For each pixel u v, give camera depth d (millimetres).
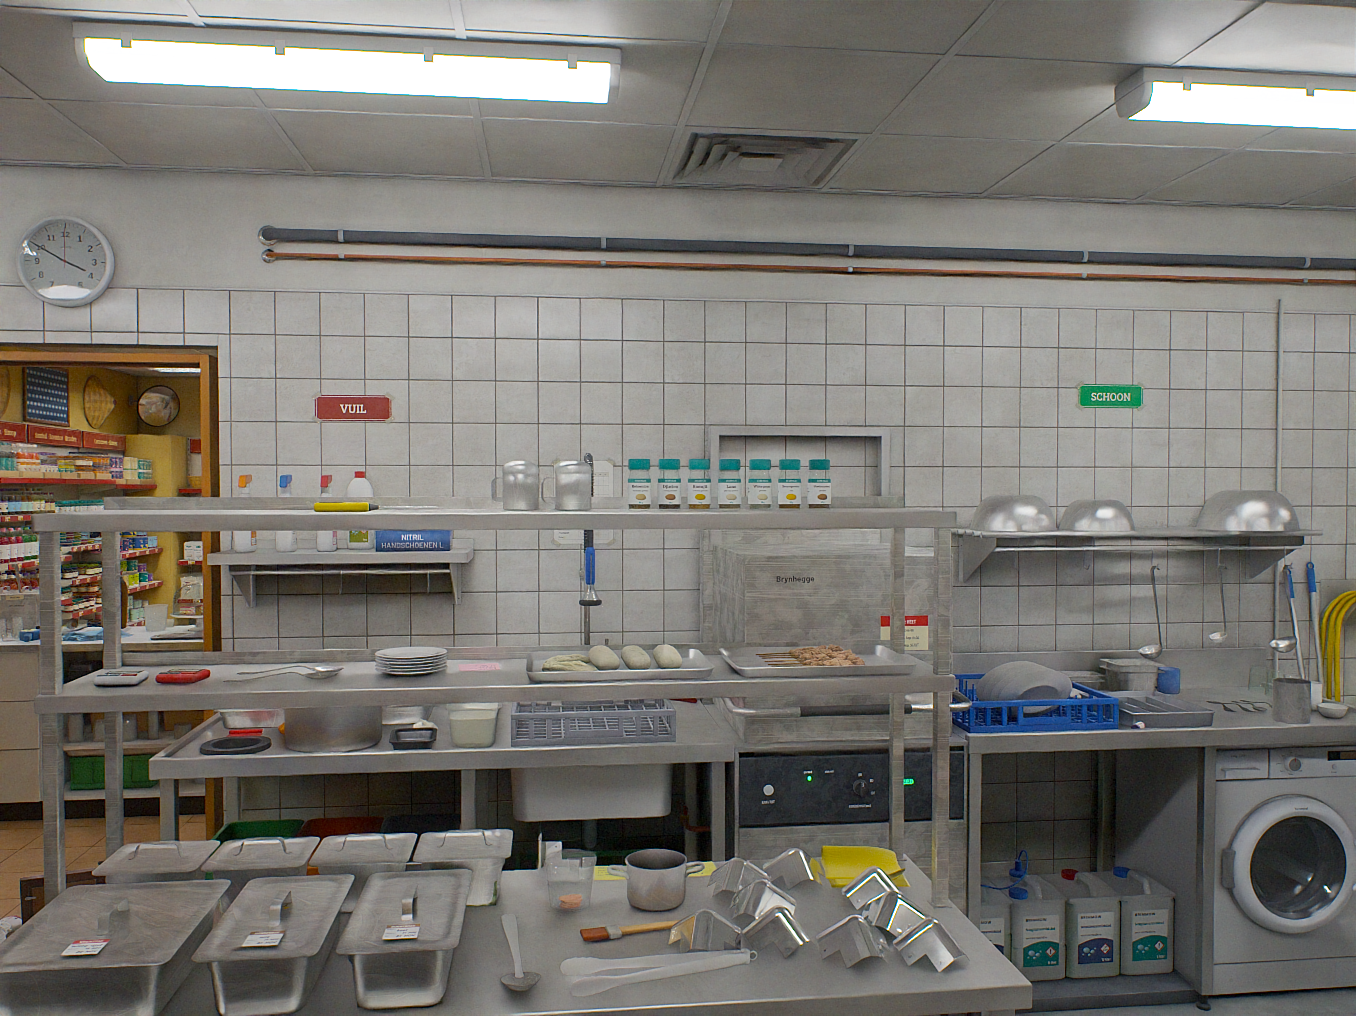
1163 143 3355
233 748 3225
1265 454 4146
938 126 3197
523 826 3837
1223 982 3490
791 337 3907
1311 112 2808
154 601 9970
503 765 3083
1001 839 4058
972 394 3996
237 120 3146
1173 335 4087
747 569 3190
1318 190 3881
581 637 3844
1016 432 4021
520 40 2583
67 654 5594
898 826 2211
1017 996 1661
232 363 3672
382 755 3041
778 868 2089
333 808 3754
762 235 3890
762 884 1922
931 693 3270
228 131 3243
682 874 1968
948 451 3991
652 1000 1610
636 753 3129
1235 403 4125
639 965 1711
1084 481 4059
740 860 2041
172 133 3261
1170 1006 3442
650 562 3866
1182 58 2681
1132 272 4066
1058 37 2565
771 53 2660
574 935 1844
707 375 3873
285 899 1724
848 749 3318
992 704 3355
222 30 2501
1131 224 4060
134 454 9913
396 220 3731
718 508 2019
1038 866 4079
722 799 3205
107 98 2968
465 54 2569
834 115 3103
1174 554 4112
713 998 1617
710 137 3283
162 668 2026
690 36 2559
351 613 3743
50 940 1589
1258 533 3806
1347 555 4200
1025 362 4018
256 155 3477
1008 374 4011
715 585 3741
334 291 3706
